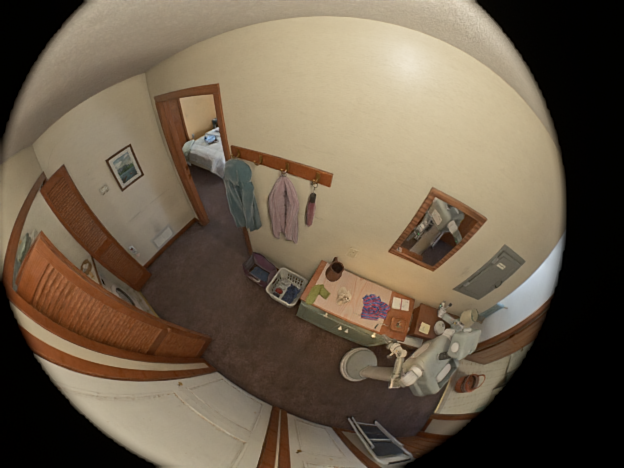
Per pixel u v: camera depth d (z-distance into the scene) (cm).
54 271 22.6
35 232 47.4
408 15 17.9
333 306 117.0
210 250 247.4
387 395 93.2
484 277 57.7
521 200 25.8
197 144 374.9
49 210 67.6
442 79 33.6
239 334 166.0
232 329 169.8
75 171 92.5
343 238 120.2
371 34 37.9
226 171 122.4
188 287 204.3
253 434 41.4
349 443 36.9
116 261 151.2
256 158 114.6
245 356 147.3
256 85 80.5
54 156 61.8
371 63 47.2
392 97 52.1
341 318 110.0
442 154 52.1
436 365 37.7
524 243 26.9
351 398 102.1
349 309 114.0
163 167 199.0
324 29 45.2
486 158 36.8
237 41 64.7
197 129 477.3
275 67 68.6
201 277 216.2
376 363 118.3
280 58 64.0
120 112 116.8
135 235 189.7
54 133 52.6
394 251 98.2
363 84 55.3
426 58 32.2
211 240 260.1
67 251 94.6
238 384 121.8
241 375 130.3
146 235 206.8
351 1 22.2
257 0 26.7
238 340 160.7
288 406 102.9
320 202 111.5
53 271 22.2
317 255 151.7
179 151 187.8
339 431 63.3
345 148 79.7
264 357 147.4
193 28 42.5
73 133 75.6
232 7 29.9
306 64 61.1
